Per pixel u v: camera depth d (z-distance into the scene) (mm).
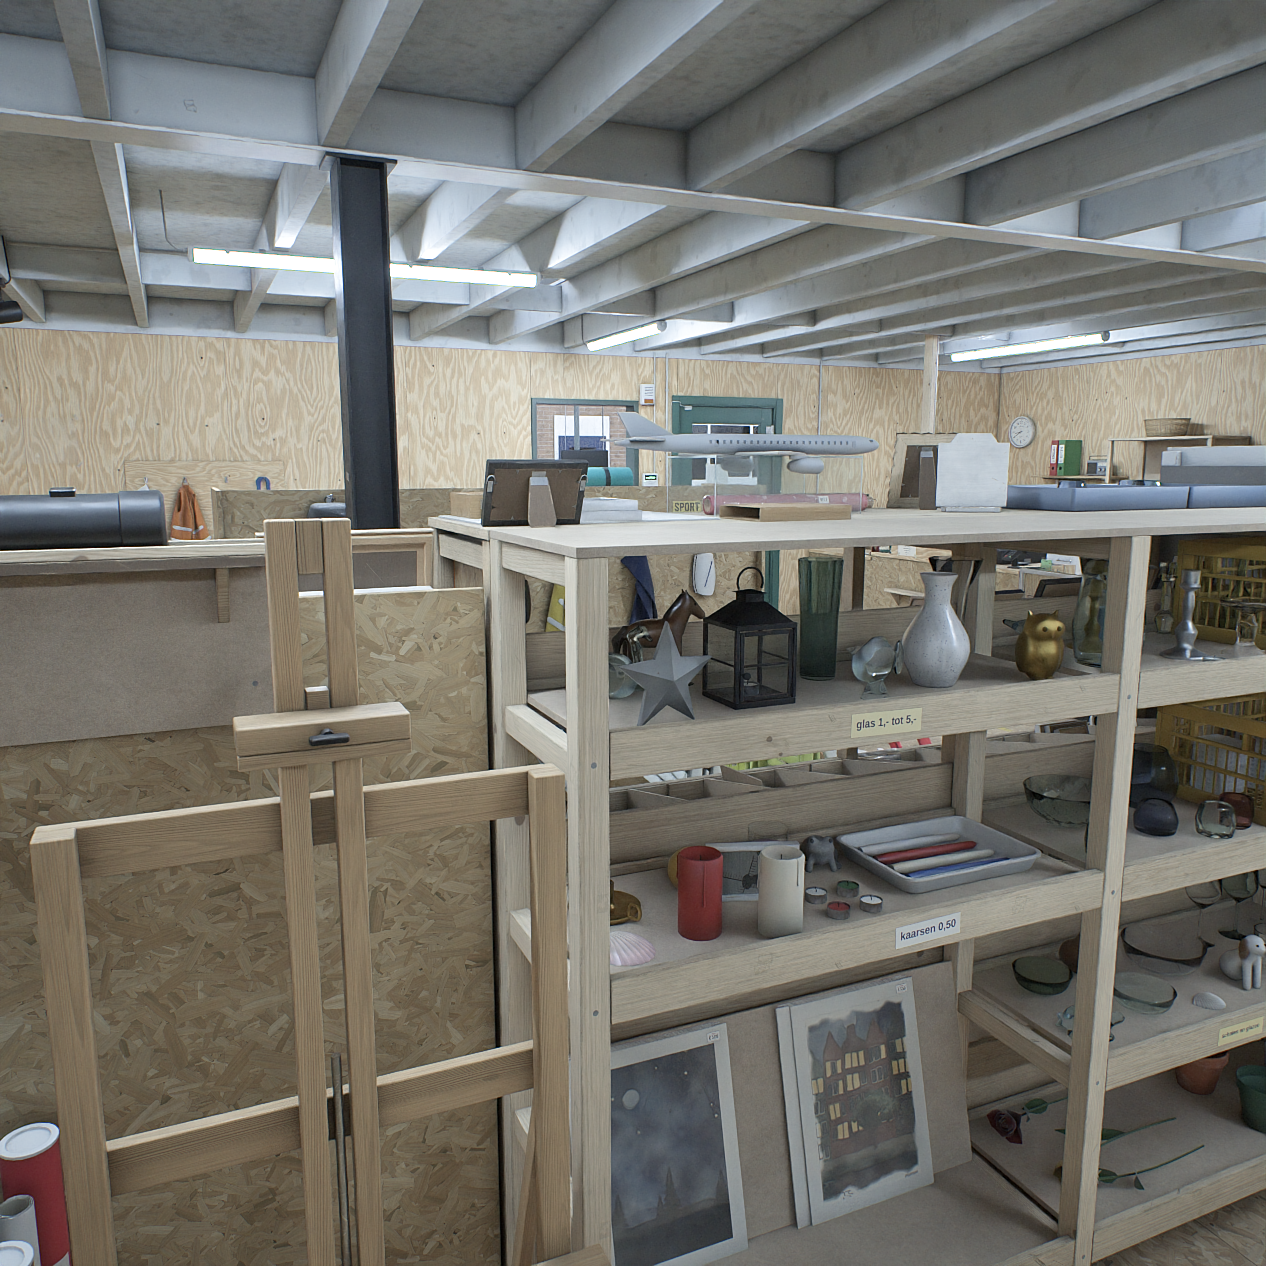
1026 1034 2018
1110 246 4130
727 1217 1909
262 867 1588
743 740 1444
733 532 1576
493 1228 1855
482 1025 1784
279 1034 1639
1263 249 4555
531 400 7802
